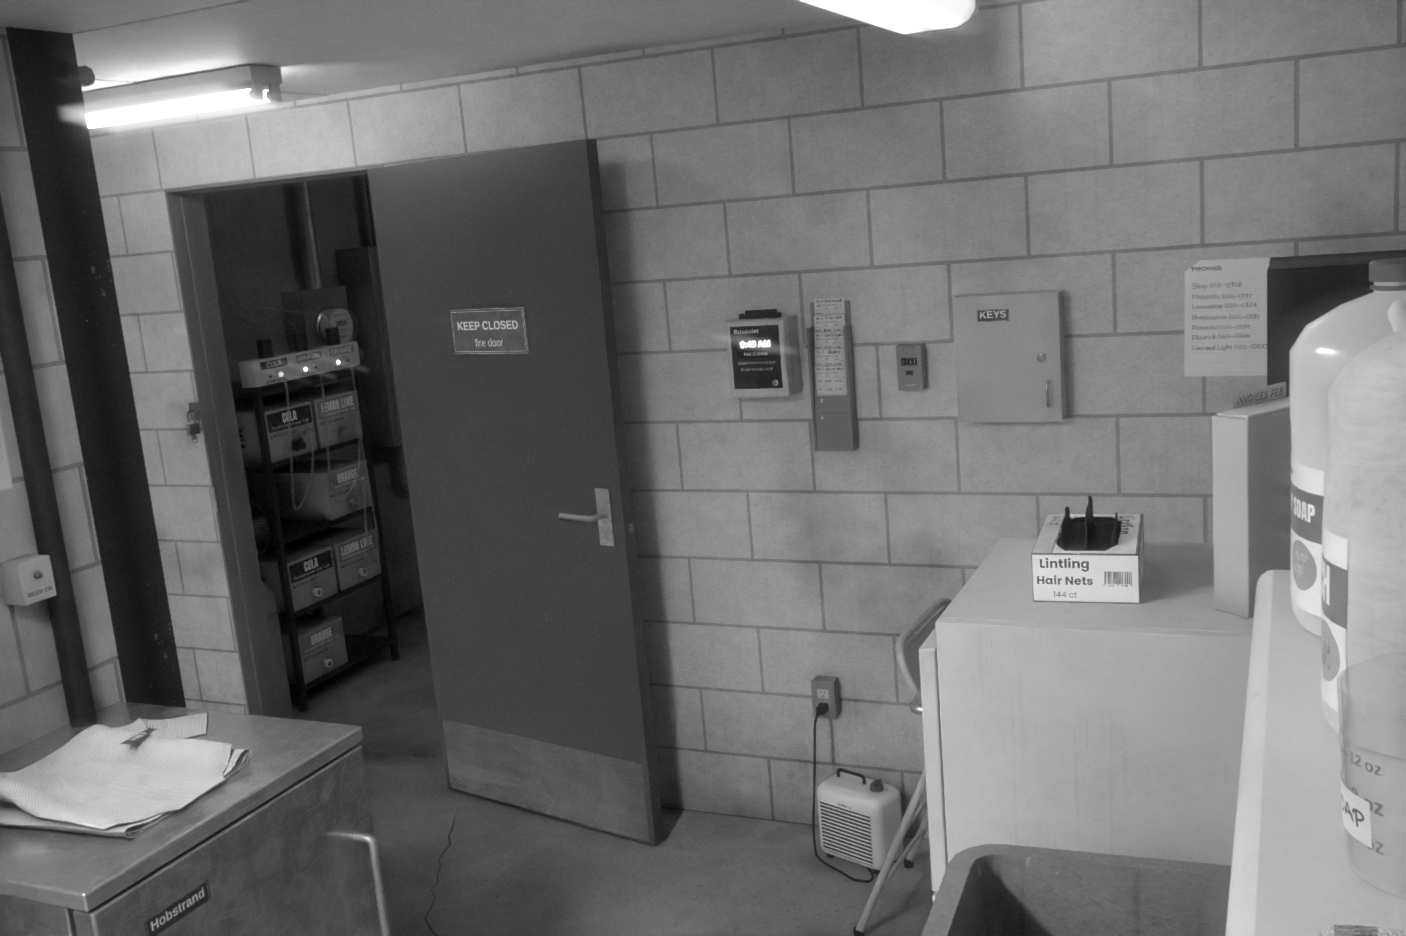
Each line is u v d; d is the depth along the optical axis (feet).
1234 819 4.641
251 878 7.099
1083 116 10.367
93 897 6.163
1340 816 2.556
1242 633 4.540
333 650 17.598
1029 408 10.764
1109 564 4.949
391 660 18.835
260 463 16.603
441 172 12.373
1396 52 9.418
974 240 10.917
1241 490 4.613
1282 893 2.305
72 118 8.448
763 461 12.125
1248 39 9.783
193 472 15.084
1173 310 10.397
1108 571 4.956
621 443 11.848
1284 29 9.674
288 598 16.770
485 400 12.654
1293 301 8.429
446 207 12.429
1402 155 9.536
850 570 11.999
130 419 8.874
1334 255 9.331
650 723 12.385
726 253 11.842
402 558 21.141
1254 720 3.052
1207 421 10.468
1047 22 10.330
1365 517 2.737
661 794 13.371
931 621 10.636
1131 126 10.239
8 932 6.437
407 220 12.779
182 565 15.471
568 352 11.895
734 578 12.505
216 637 15.491
